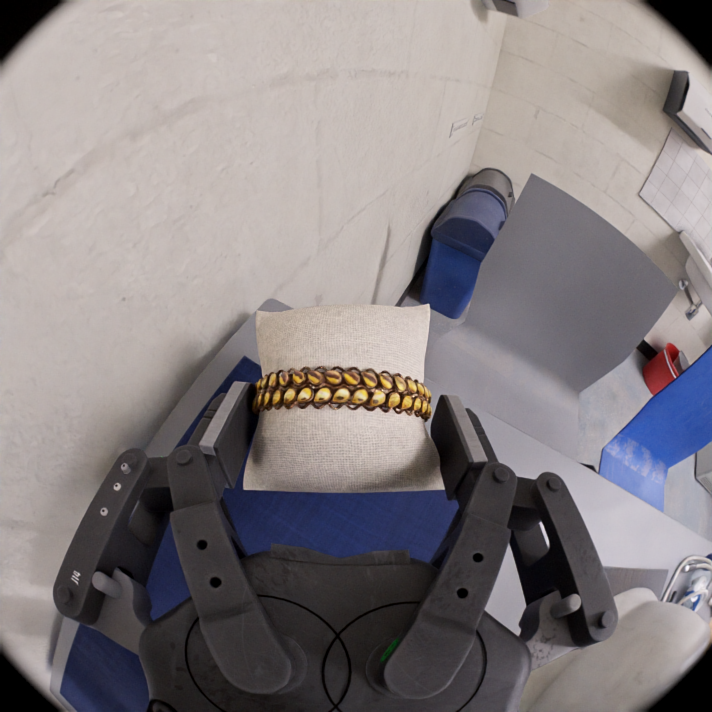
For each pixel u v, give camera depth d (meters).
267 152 0.181
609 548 0.131
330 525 0.155
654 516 0.134
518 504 0.064
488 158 1.024
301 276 0.346
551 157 0.821
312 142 0.217
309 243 0.321
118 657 0.060
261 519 0.154
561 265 0.380
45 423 0.098
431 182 0.658
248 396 0.101
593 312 0.388
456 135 0.633
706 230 0.378
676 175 0.373
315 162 0.241
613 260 0.307
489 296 0.500
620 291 0.326
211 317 0.234
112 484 0.051
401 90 0.271
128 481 0.054
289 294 0.343
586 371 0.457
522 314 0.487
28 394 0.082
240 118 0.137
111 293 0.128
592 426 0.926
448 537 0.063
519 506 0.063
